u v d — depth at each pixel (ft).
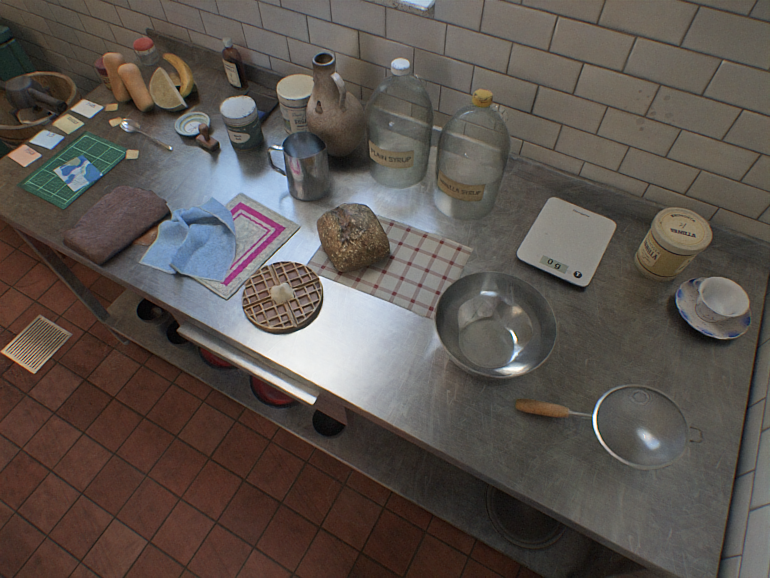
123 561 5.372
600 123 3.631
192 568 5.332
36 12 6.102
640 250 3.694
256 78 4.986
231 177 4.338
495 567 5.309
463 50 3.725
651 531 2.800
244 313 3.599
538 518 4.955
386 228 4.004
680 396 3.226
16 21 6.486
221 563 5.356
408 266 3.803
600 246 3.816
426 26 3.727
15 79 5.531
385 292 3.677
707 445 3.054
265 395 5.586
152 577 5.288
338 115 3.981
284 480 5.815
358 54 4.227
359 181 4.294
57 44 6.414
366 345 3.451
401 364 3.371
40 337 6.854
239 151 4.500
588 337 3.465
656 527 2.811
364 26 3.991
